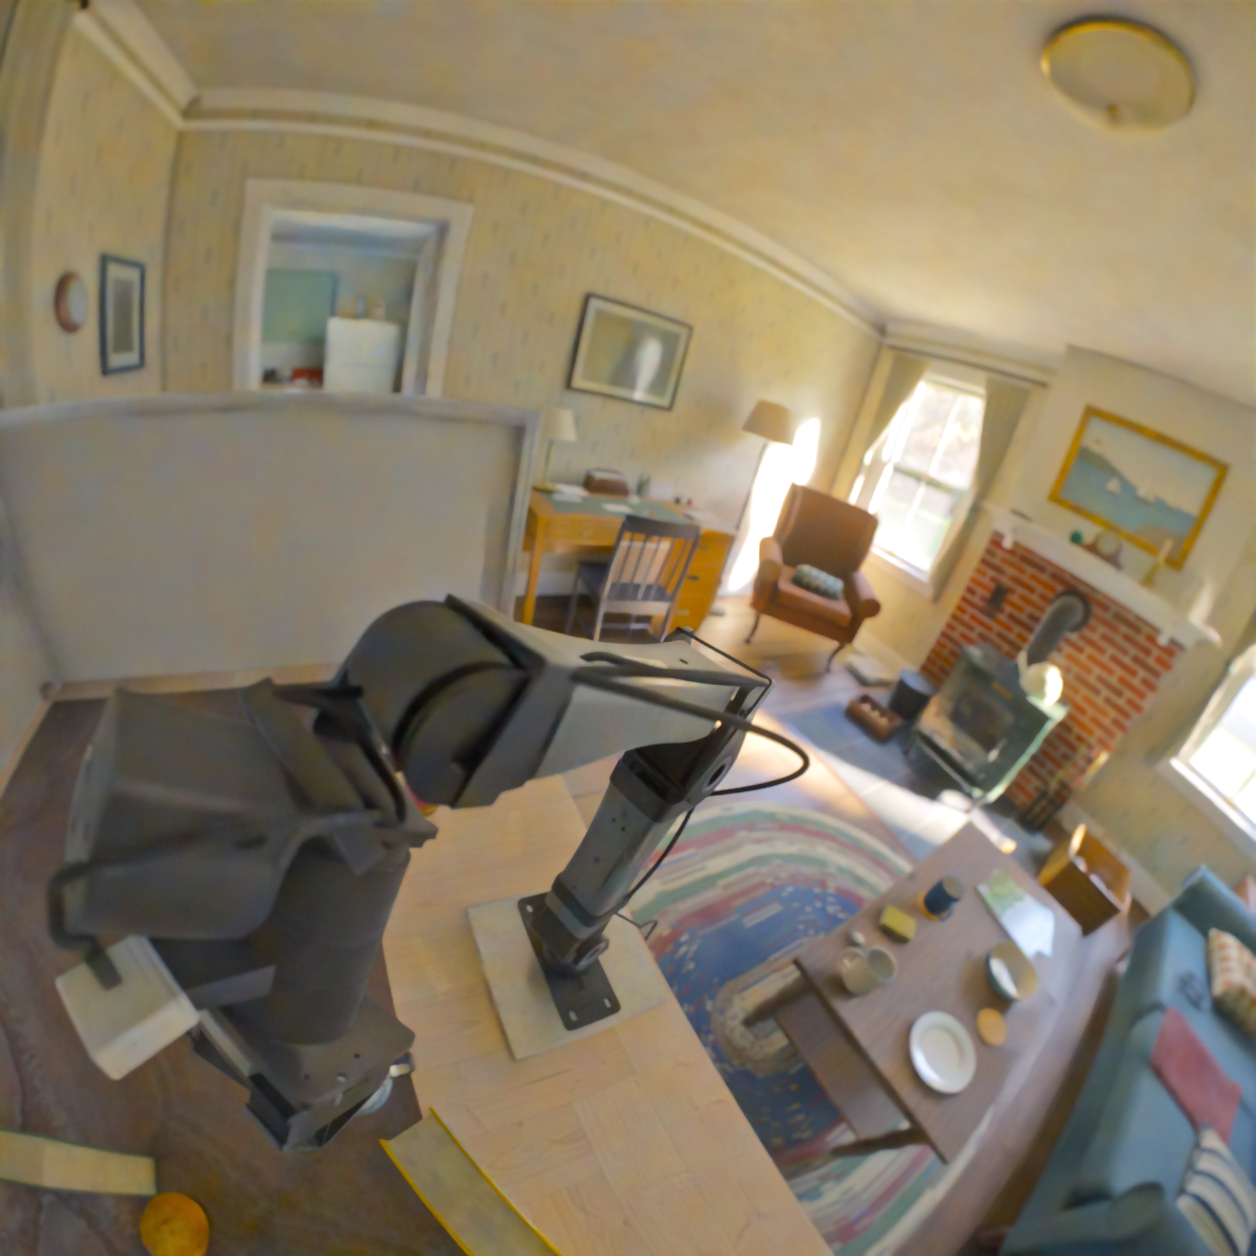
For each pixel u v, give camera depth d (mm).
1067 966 1310
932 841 1879
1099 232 785
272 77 799
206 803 94
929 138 828
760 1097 918
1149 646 1578
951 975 865
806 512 3211
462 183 1527
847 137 1000
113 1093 214
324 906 138
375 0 538
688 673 206
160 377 1383
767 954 1309
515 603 2884
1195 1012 670
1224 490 1141
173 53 474
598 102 1142
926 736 2294
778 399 2980
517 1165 322
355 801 132
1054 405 1852
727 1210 304
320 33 631
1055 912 1053
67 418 404
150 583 633
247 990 115
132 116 531
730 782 1984
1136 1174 339
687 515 2667
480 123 1342
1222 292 585
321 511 740
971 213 1116
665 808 359
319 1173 255
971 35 389
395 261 4099
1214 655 1393
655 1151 358
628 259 2058
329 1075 121
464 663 146
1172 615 1431
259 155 1062
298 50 687
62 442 430
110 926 73
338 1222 220
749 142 1231
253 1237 173
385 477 763
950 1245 517
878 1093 828
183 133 827
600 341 2275
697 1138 375
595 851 405
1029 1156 688
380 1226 231
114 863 71
